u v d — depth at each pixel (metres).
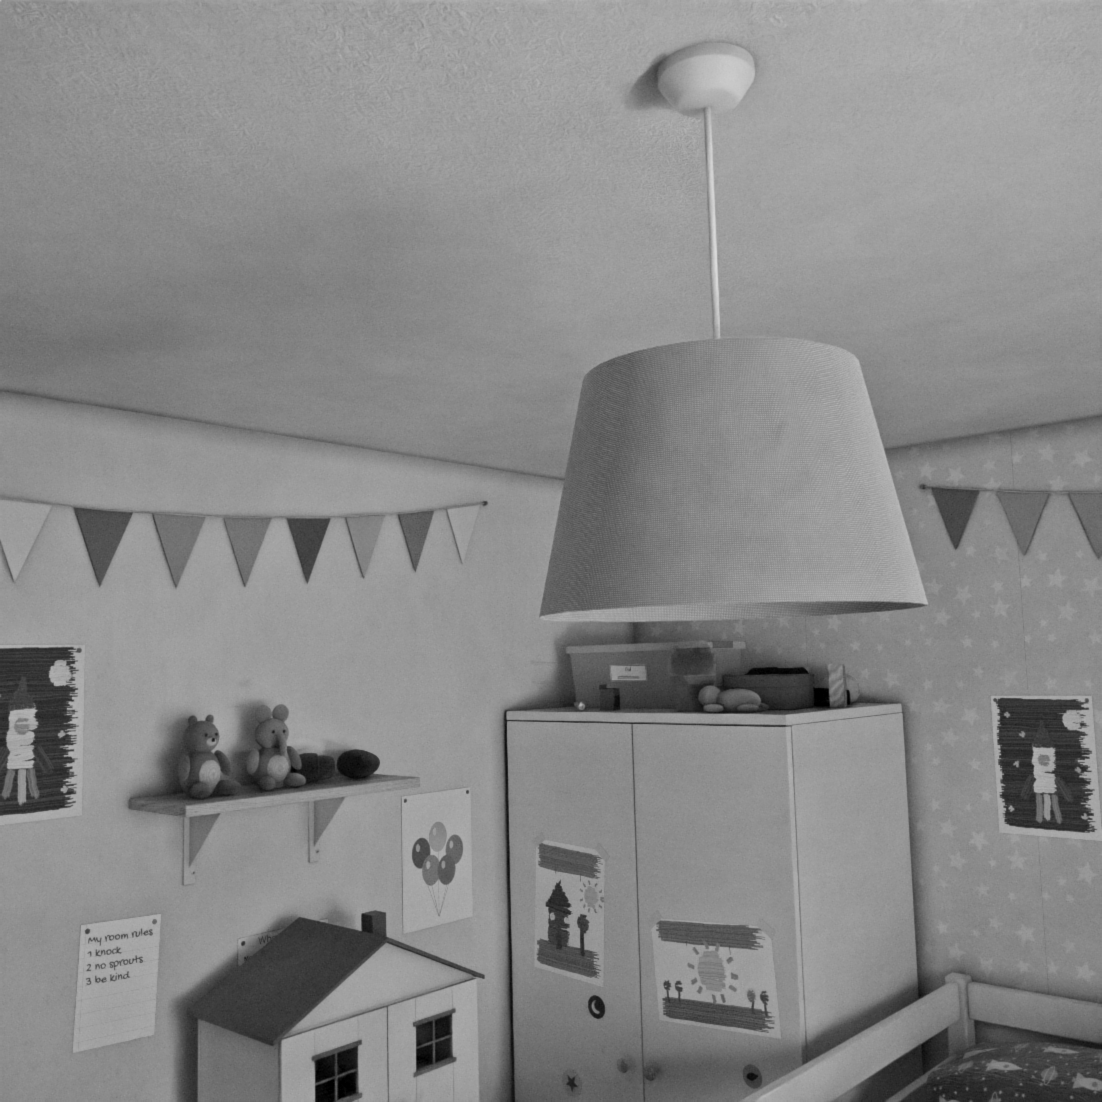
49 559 1.922
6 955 1.813
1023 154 1.090
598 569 0.778
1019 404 2.190
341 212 1.186
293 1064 1.807
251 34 0.850
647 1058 2.353
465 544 2.658
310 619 2.314
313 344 1.663
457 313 1.535
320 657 2.324
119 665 1.998
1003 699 2.419
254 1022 1.850
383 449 2.475
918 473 2.582
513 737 2.673
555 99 0.960
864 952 2.325
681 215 1.217
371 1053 1.924
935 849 2.503
